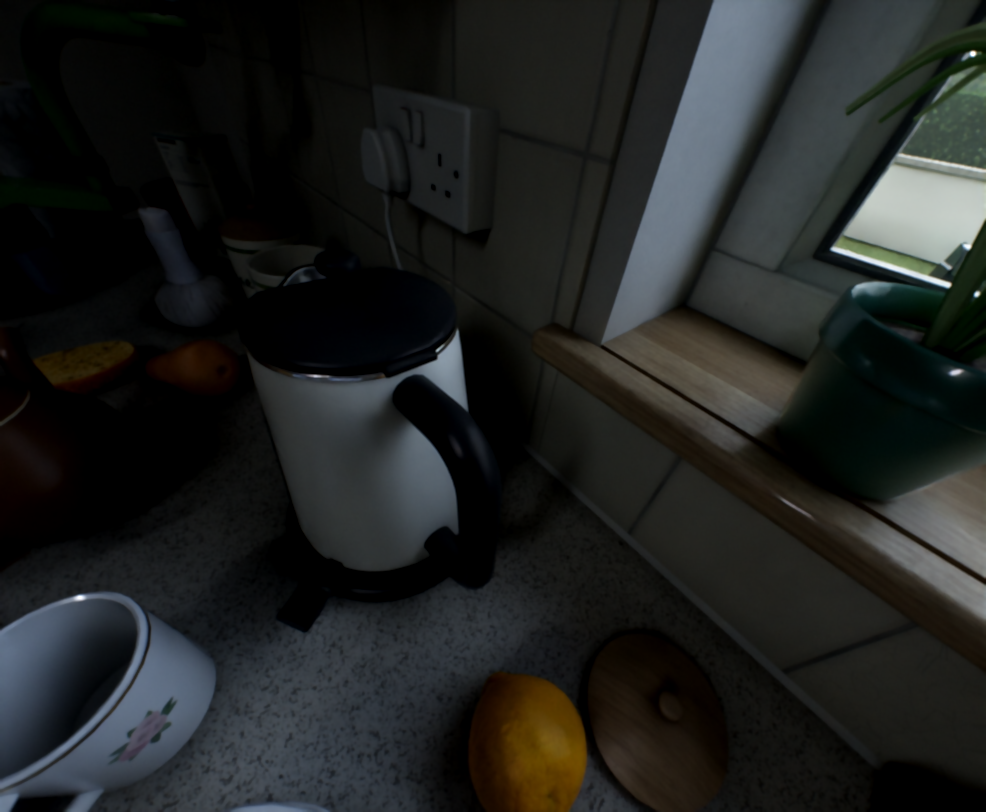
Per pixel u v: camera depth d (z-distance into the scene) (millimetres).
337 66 414
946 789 231
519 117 265
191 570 303
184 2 365
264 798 218
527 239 307
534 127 260
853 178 264
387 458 216
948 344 199
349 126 447
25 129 563
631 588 331
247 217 491
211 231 670
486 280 370
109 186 493
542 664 281
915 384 159
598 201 246
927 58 169
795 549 242
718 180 275
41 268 363
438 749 241
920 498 216
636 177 229
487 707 216
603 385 274
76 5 370
